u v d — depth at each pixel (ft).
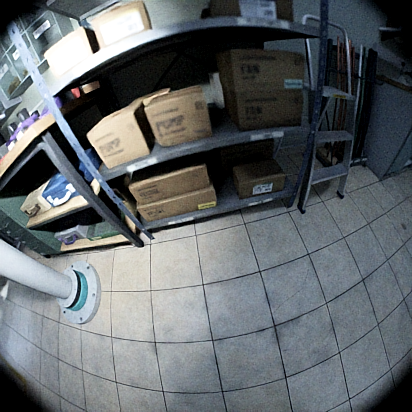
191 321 2.035
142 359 1.611
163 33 0.729
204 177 2.300
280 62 1.055
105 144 1.528
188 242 2.962
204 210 2.752
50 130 2.085
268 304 2.001
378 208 2.365
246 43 1.822
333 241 2.328
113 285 2.569
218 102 2.275
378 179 2.853
